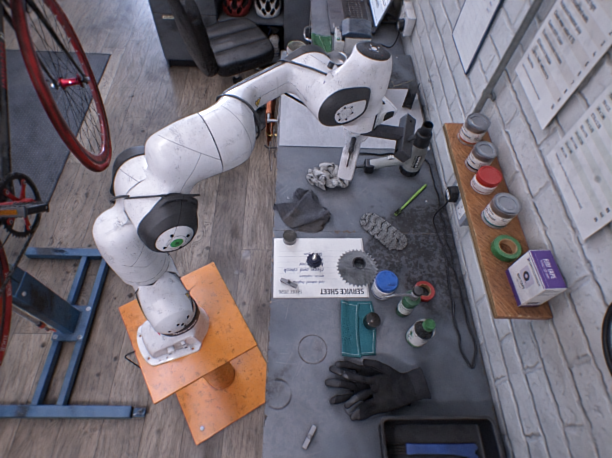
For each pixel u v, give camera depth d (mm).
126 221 701
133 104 2951
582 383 741
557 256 816
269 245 2353
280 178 1422
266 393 1036
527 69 916
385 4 1906
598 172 700
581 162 741
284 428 994
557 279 757
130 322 1248
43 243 2304
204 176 669
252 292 2190
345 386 1034
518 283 826
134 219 666
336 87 711
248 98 707
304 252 1264
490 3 1103
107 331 2046
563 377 790
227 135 643
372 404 994
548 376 835
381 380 1021
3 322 1038
